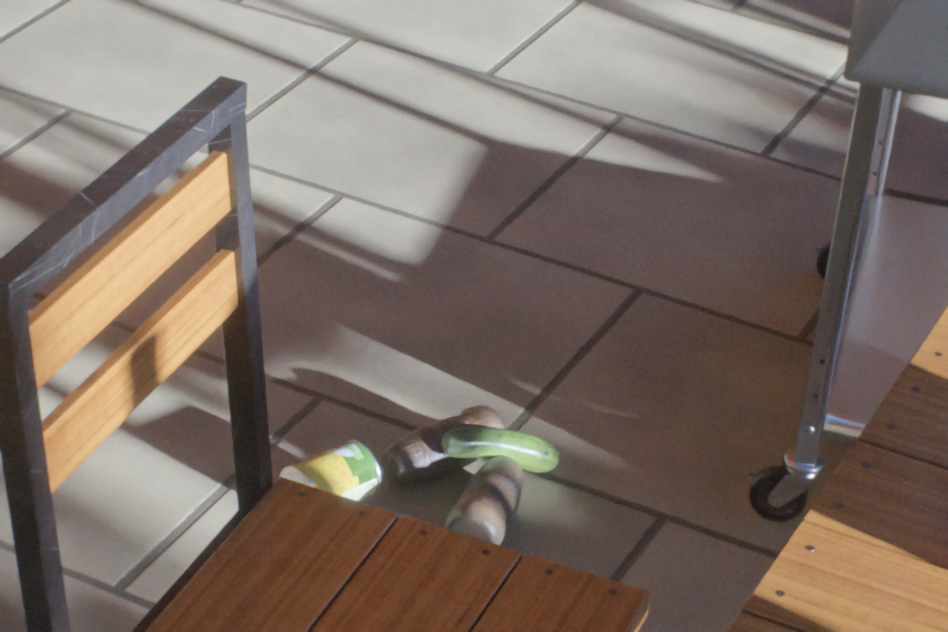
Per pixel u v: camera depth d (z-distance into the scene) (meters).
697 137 4.051
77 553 2.991
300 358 3.398
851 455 2.031
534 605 2.262
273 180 3.816
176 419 3.250
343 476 3.068
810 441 3.081
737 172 3.959
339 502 2.372
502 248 3.695
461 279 3.610
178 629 2.191
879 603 1.864
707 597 3.018
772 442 3.315
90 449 2.060
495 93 4.127
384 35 4.284
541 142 3.992
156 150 2.067
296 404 3.303
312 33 4.269
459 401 3.340
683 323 3.555
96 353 3.368
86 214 1.968
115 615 2.897
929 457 2.037
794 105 4.182
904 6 2.734
